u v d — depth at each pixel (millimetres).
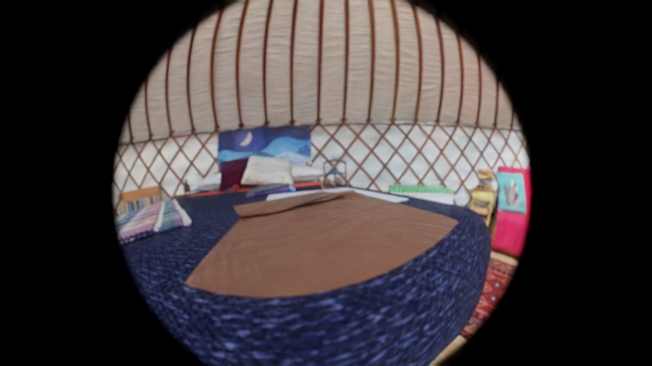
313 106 1687
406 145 1838
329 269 106
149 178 796
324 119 1964
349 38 720
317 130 2029
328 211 287
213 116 1267
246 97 1281
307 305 72
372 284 87
